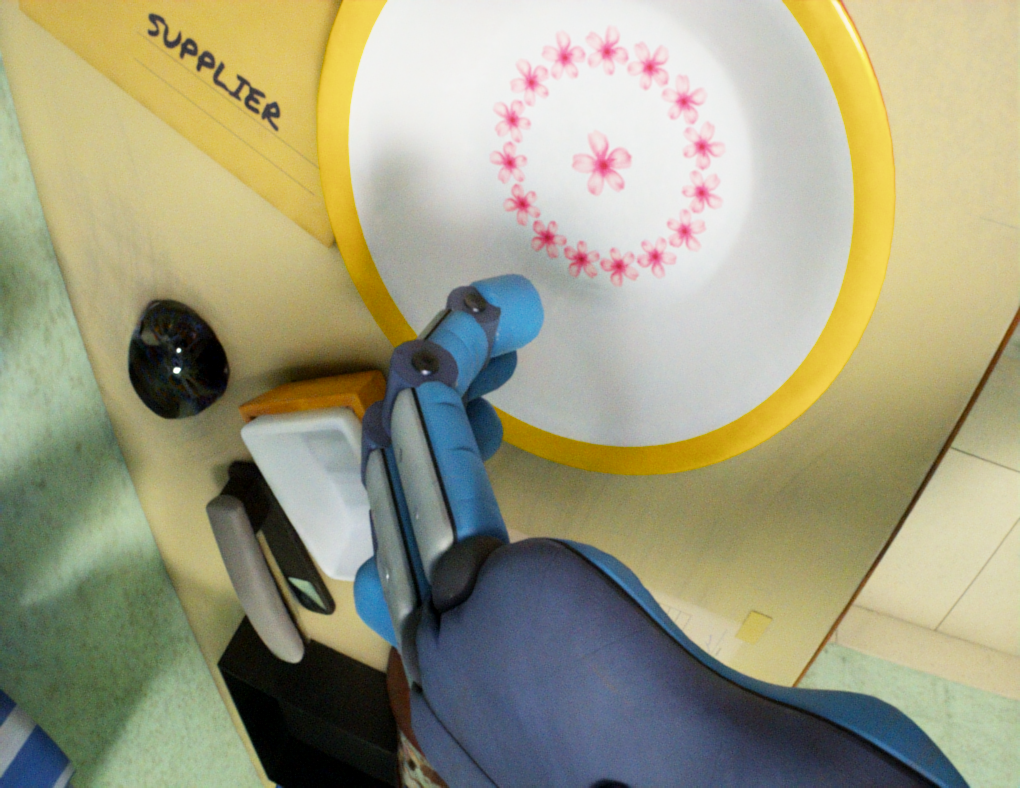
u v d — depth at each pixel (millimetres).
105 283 448
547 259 317
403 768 480
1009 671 1360
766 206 261
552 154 288
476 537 105
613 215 294
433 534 106
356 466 420
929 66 223
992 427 1115
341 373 415
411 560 120
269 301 402
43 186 416
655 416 304
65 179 405
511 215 311
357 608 162
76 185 404
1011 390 1064
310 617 611
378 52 248
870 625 1428
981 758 1236
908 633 1418
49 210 428
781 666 433
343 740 755
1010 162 229
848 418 315
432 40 254
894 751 80
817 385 256
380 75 256
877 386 301
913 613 1420
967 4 207
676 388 300
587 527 417
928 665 1367
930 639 1410
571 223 303
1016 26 204
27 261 432
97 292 457
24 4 333
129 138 367
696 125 261
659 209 286
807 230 243
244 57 311
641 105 264
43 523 498
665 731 85
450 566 102
